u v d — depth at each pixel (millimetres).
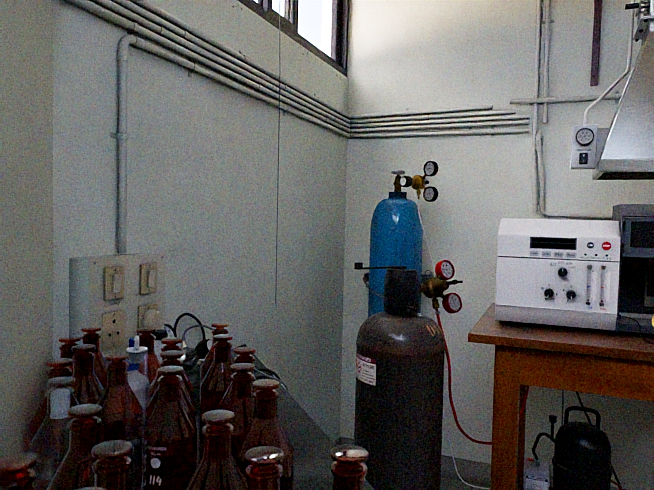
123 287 1301
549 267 1711
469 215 2625
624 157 1663
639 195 2365
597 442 1841
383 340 1575
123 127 1349
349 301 2861
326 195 2609
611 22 2384
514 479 1646
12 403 788
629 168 1656
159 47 1462
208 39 1656
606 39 2393
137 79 1417
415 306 1642
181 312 1621
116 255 1339
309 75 2381
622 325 1670
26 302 887
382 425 1580
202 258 1707
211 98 1719
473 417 2649
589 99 2406
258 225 2021
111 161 1345
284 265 2229
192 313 1670
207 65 1664
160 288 1434
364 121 2778
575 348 1549
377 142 2779
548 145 2489
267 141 2059
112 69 1338
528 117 2497
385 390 1572
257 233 2016
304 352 2444
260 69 1952
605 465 1842
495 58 2560
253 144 1966
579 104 2438
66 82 1216
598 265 1661
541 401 2535
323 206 2580
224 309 1833
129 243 1412
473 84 2600
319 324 2591
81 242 1270
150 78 1462
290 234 2269
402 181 2356
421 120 2677
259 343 2062
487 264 2602
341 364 2886
